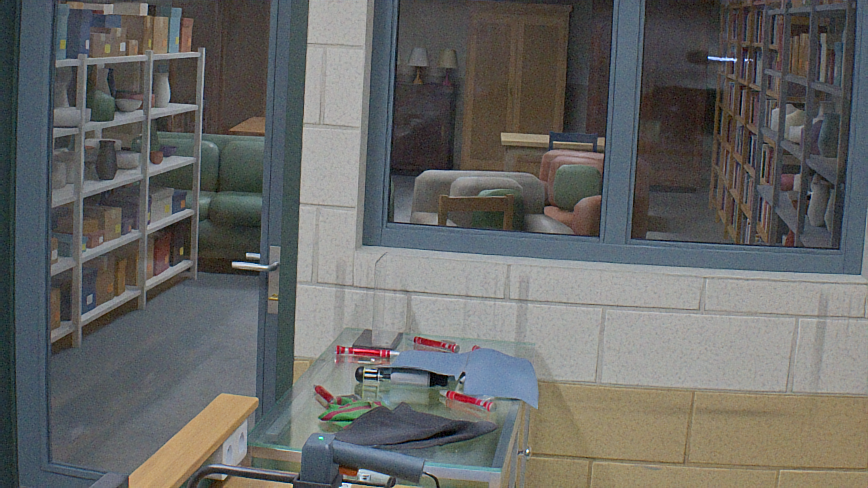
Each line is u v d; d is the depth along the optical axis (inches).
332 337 131.45
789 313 123.34
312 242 131.62
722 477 124.63
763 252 127.34
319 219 131.56
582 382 127.18
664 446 125.66
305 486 61.87
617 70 129.69
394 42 133.91
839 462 122.50
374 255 130.46
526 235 131.89
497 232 132.40
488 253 132.20
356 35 130.39
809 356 122.99
